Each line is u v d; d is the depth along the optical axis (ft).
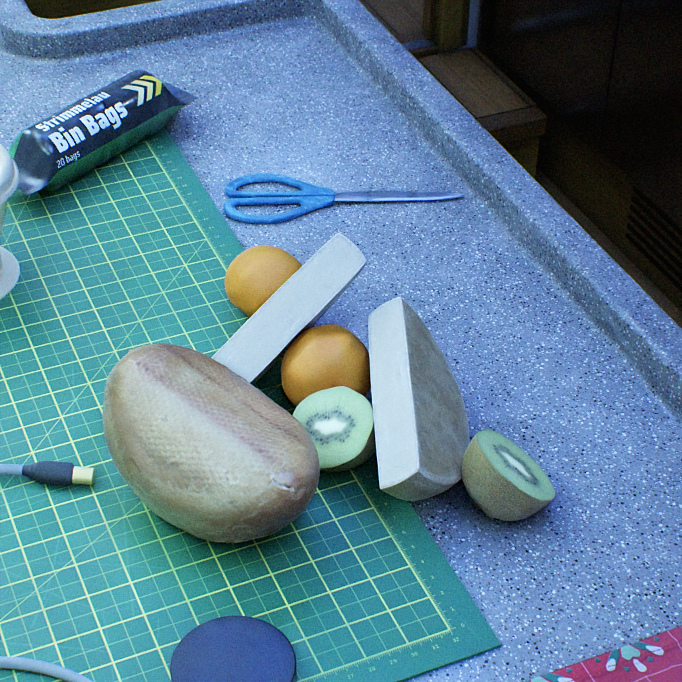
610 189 8.647
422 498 2.758
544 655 2.559
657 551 2.757
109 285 3.384
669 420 3.049
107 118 3.696
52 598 2.639
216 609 2.623
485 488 2.728
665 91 7.590
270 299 2.944
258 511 2.556
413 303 3.356
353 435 2.814
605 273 3.291
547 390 3.120
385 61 4.074
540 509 2.771
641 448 2.980
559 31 8.454
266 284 3.131
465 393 3.109
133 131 3.768
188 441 2.621
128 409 2.686
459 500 2.857
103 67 4.226
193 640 2.483
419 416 2.749
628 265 8.603
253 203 3.659
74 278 3.404
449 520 2.814
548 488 2.789
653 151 7.839
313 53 4.308
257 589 2.661
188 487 2.599
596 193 8.813
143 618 2.605
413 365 2.837
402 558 2.725
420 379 2.837
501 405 3.080
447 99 3.905
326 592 2.657
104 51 4.276
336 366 2.923
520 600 2.658
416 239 3.559
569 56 8.419
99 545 2.742
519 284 3.418
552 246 3.396
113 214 3.615
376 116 4.023
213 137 3.926
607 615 2.632
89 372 3.138
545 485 2.791
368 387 2.980
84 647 2.552
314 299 2.940
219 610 2.621
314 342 2.935
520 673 2.528
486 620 2.620
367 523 2.795
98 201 3.660
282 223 3.607
